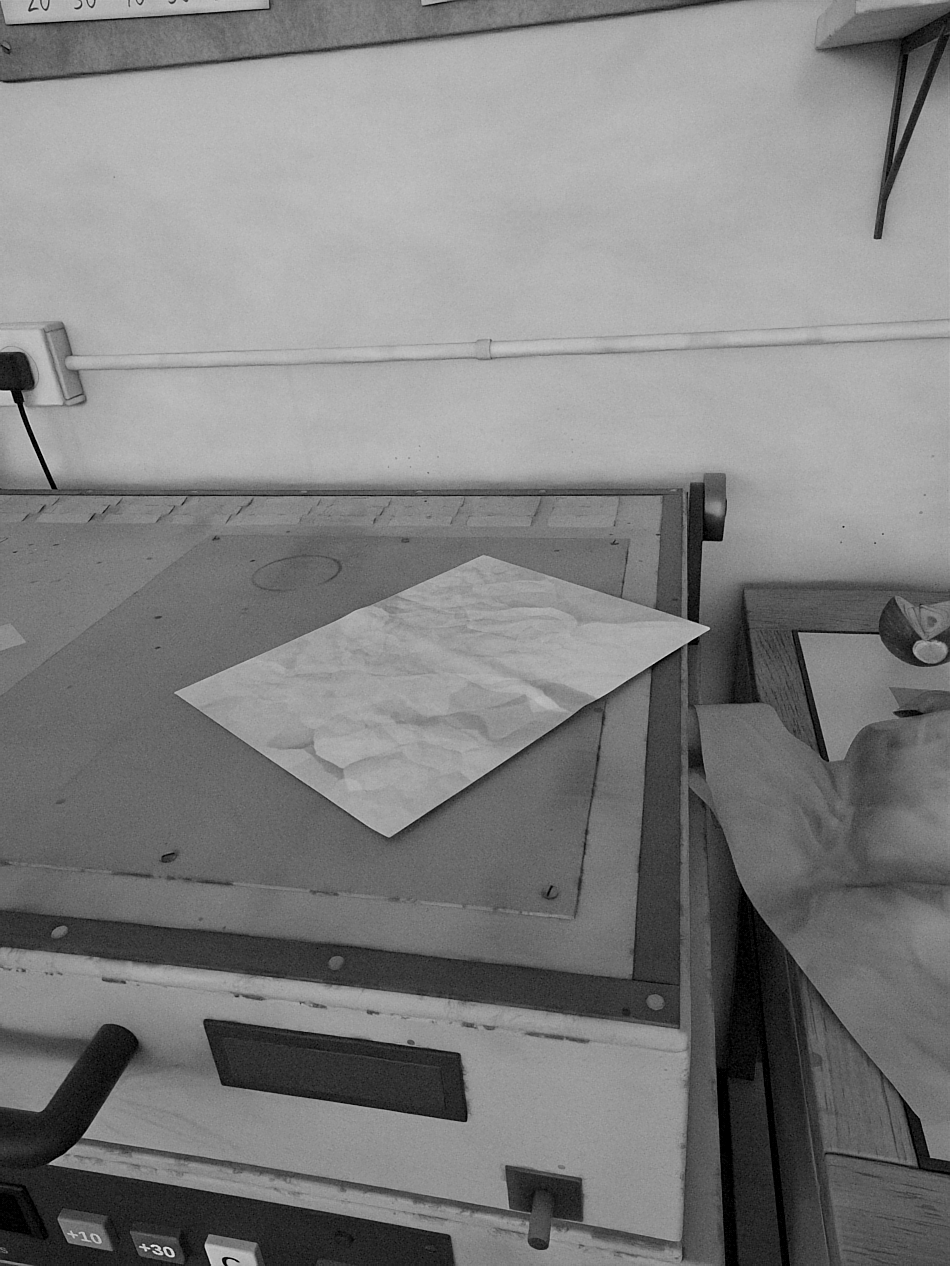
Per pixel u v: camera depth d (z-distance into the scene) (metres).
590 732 0.485
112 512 0.903
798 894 0.535
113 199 0.935
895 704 0.721
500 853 0.403
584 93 0.803
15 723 0.539
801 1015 0.475
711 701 1.066
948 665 0.769
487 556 0.720
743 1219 1.061
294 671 0.569
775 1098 0.574
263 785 0.463
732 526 0.959
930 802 0.546
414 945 0.360
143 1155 0.428
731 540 0.967
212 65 0.856
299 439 1.017
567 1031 0.325
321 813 0.439
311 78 0.843
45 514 0.901
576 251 0.864
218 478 1.063
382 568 0.717
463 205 0.866
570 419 0.941
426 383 0.956
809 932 0.501
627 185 0.829
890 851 0.545
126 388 1.033
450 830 0.420
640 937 0.354
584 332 0.897
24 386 0.991
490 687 0.533
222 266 0.943
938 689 0.736
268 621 0.642
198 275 0.953
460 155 0.846
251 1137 0.400
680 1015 0.323
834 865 0.560
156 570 0.751
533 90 0.810
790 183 0.802
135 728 0.524
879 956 0.477
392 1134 0.377
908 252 0.809
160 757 0.494
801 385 0.879
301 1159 0.400
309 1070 0.364
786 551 0.960
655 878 0.382
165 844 0.427
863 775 0.615
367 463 1.014
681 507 0.793
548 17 0.771
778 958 0.572
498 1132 0.361
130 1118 0.414
